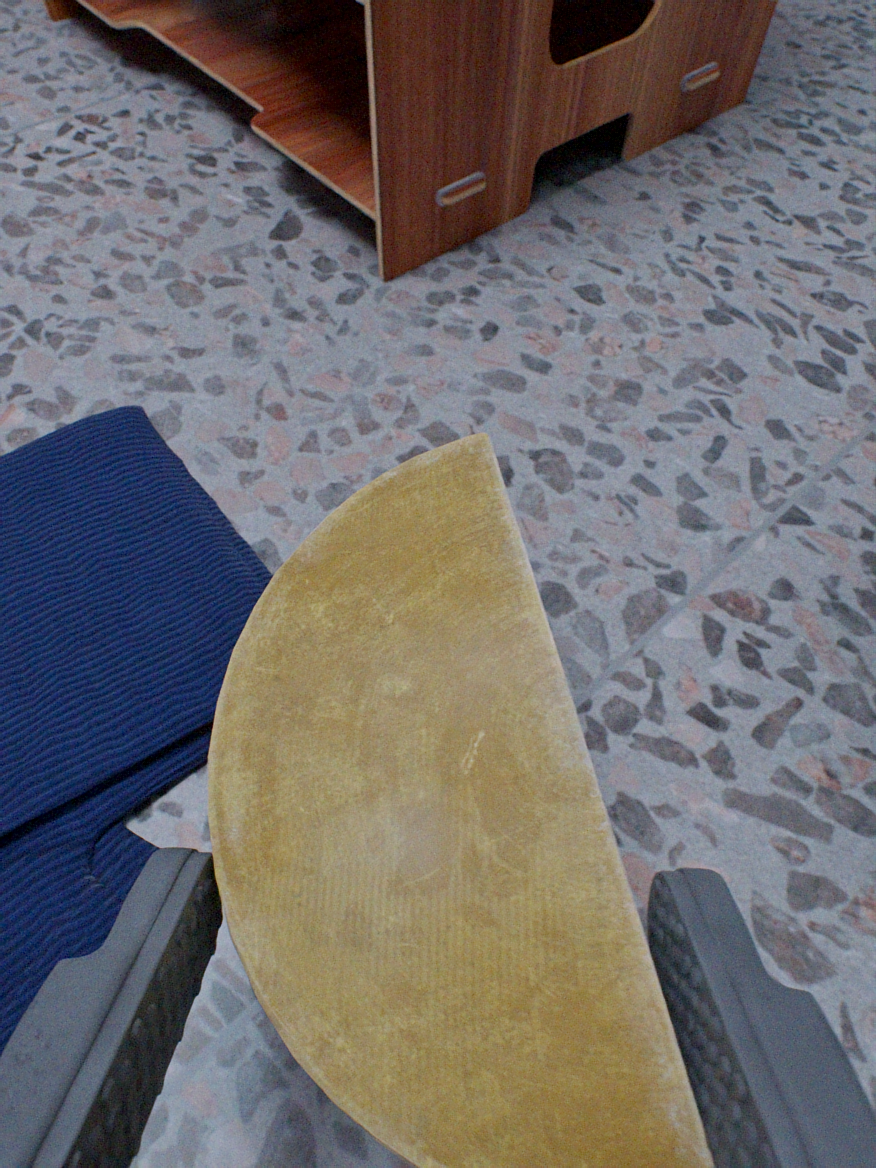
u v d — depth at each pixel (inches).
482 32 10.67
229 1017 6.77
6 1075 3.58
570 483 10.24
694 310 12.28
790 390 11.27
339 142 12.92
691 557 9.59
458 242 13.12
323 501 10.03
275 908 4.90
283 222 13.52
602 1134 4.19
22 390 11.11
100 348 11.63
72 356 11.52
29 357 11.50
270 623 5.82
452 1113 4.32
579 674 8.66
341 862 4.95
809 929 7.22
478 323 12.06
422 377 11.36
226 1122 6.36
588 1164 4.14
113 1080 3.65
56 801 7.36
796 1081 3.62
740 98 15.86
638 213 13.78
